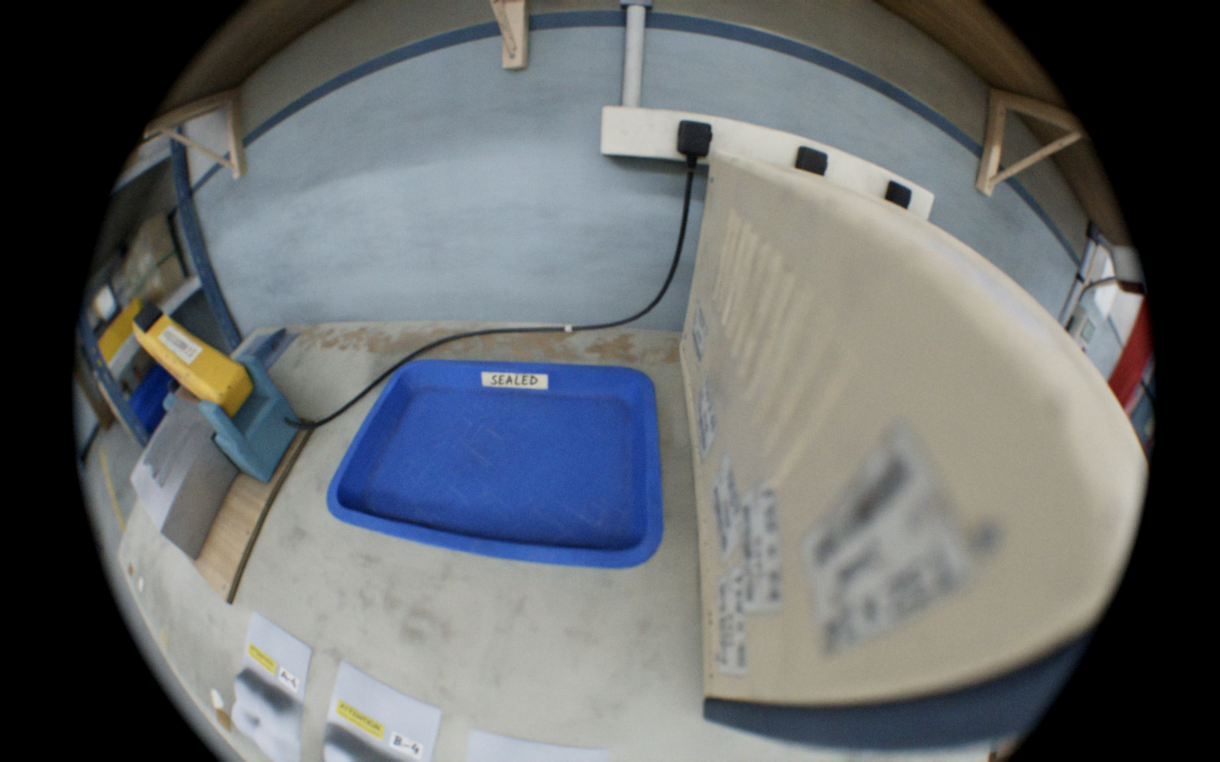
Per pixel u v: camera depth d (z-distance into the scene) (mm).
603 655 202
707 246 308
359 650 170
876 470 76
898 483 66
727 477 213
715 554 215
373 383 387
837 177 301
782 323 149
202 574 137
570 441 349
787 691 86
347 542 240
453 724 146
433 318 539
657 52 257
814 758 118
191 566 140
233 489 230
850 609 71
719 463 236
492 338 479
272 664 122
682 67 269
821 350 113
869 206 117
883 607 58
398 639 188
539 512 288
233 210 330
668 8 211
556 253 456
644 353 466
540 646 204
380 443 319
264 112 215
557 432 356
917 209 296
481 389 396
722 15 209
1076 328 166
